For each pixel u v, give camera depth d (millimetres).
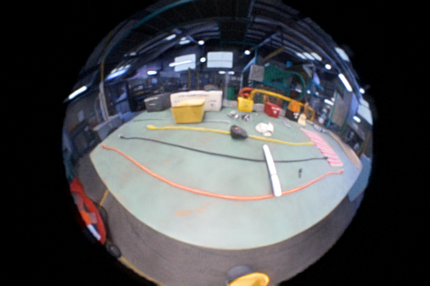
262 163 165
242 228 73
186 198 106
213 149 197
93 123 583
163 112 440
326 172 115
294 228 52
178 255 266
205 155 181
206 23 1039
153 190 106
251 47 4684
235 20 537
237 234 67
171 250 294
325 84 2546
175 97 404
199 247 386
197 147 201
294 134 284
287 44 2196
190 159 169
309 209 66
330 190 70
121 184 92
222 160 171
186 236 61
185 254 294
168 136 234
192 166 156
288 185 118
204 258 285
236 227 75
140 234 308
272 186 121
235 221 82
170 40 1429
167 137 230
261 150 199
